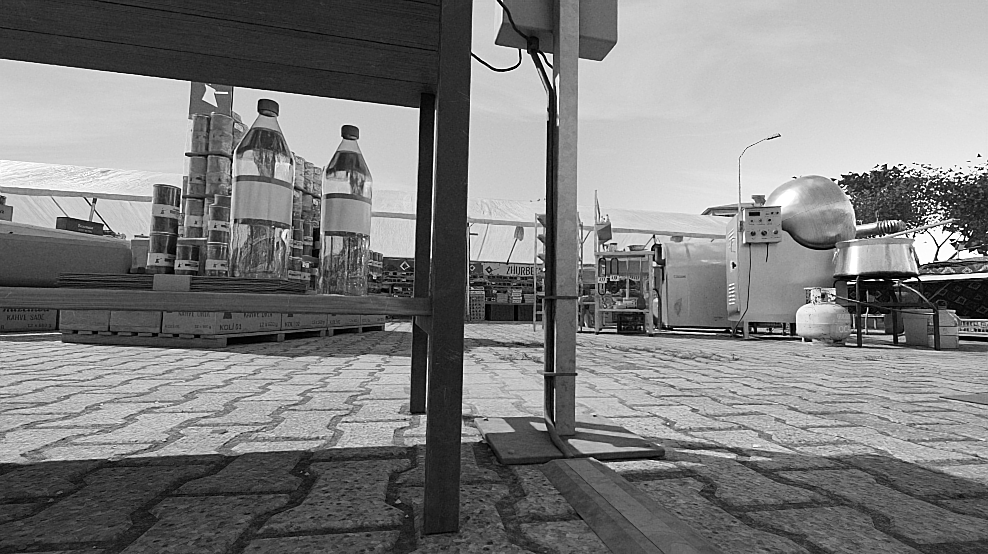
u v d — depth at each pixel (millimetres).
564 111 836
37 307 407
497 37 908
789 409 1141
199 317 2354
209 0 745
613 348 2878
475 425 915
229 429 840
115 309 421
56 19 804
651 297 4437
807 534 484
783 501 570
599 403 1153
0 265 531
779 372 1857
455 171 493
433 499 466
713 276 5701
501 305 9401
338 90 1046
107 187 7477
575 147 836
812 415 1077
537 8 881
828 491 608
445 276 483
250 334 2594
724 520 513
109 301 419
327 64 934
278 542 443
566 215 824
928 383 1627
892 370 2007
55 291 410
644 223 9978
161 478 598
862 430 931
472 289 8929
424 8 753
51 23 816
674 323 5761
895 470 691
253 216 661
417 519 500
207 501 532
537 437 786
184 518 489
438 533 468
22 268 543
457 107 498
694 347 3124
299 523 482
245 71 970
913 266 3535
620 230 9064
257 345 2566
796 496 584
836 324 3475
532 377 1574
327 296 463
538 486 598
